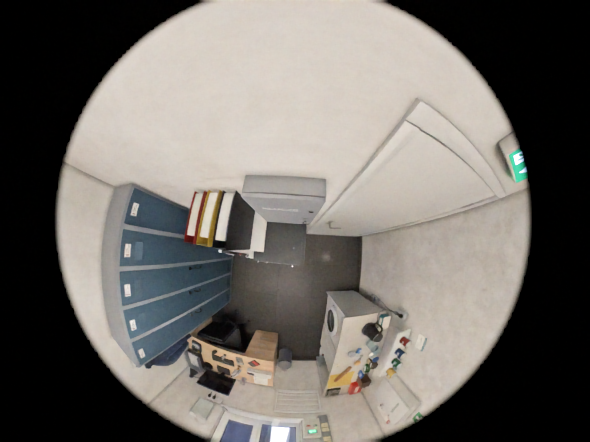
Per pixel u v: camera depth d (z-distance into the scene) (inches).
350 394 23.39
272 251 34.09
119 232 12.35
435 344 11.82
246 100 6.12
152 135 6.69
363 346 35.19
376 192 18.17
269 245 34.47
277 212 22.68
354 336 37.04
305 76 4.48
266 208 20.64
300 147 11.09
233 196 21.37
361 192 19.09
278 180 16.39
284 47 2.74
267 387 32.01
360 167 12.79
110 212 13.51
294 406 20.32
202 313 40.81
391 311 37.40
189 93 4.41
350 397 22.09
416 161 9.15
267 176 16.56
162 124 6.03
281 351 59.72
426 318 19.92
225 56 2.76
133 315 10.96
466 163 5.51
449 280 17.04
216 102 5.82
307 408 18.90
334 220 40.97
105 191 11.91
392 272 44.37
